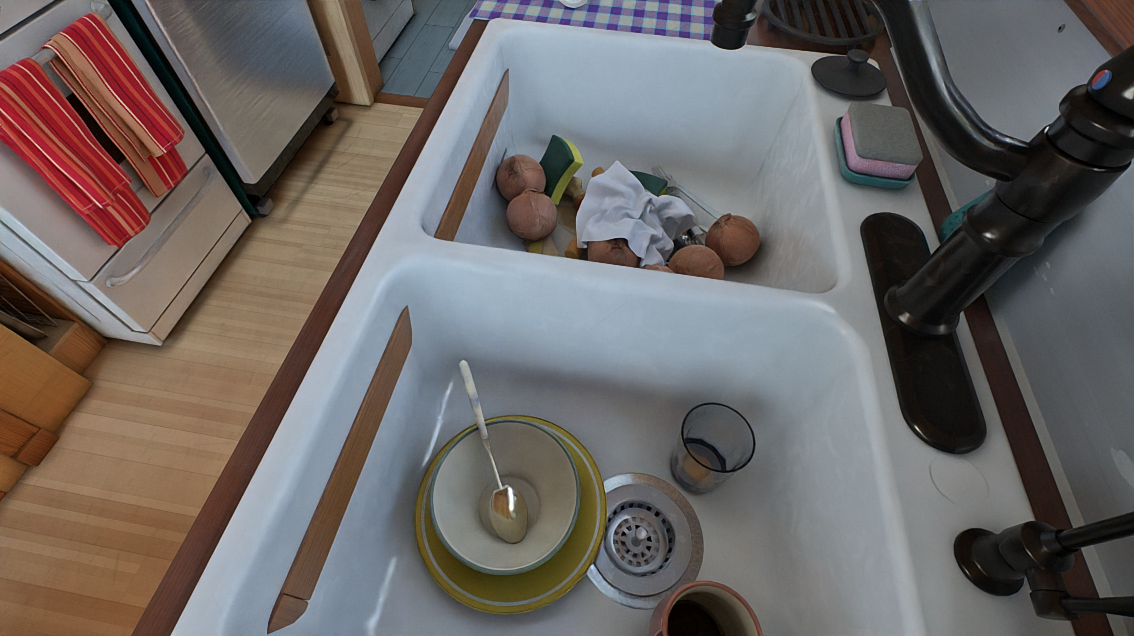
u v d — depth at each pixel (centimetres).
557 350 57.4
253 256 169.2
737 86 76.0
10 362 120.8
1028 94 48.3
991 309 48.3
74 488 125.5
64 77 107.4
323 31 193.1
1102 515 35.7
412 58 240.1
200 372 144.4
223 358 147.1
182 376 143.5
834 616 40.6
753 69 73.8
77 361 141.4
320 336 45.0
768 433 58.1
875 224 51.8
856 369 44.3
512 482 55.5
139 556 117.2
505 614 48.0
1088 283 39.4
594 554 51.1
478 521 52.6
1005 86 51.4
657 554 55.3
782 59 72.3
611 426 60.9
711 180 86.2
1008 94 50.9
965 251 38.1
